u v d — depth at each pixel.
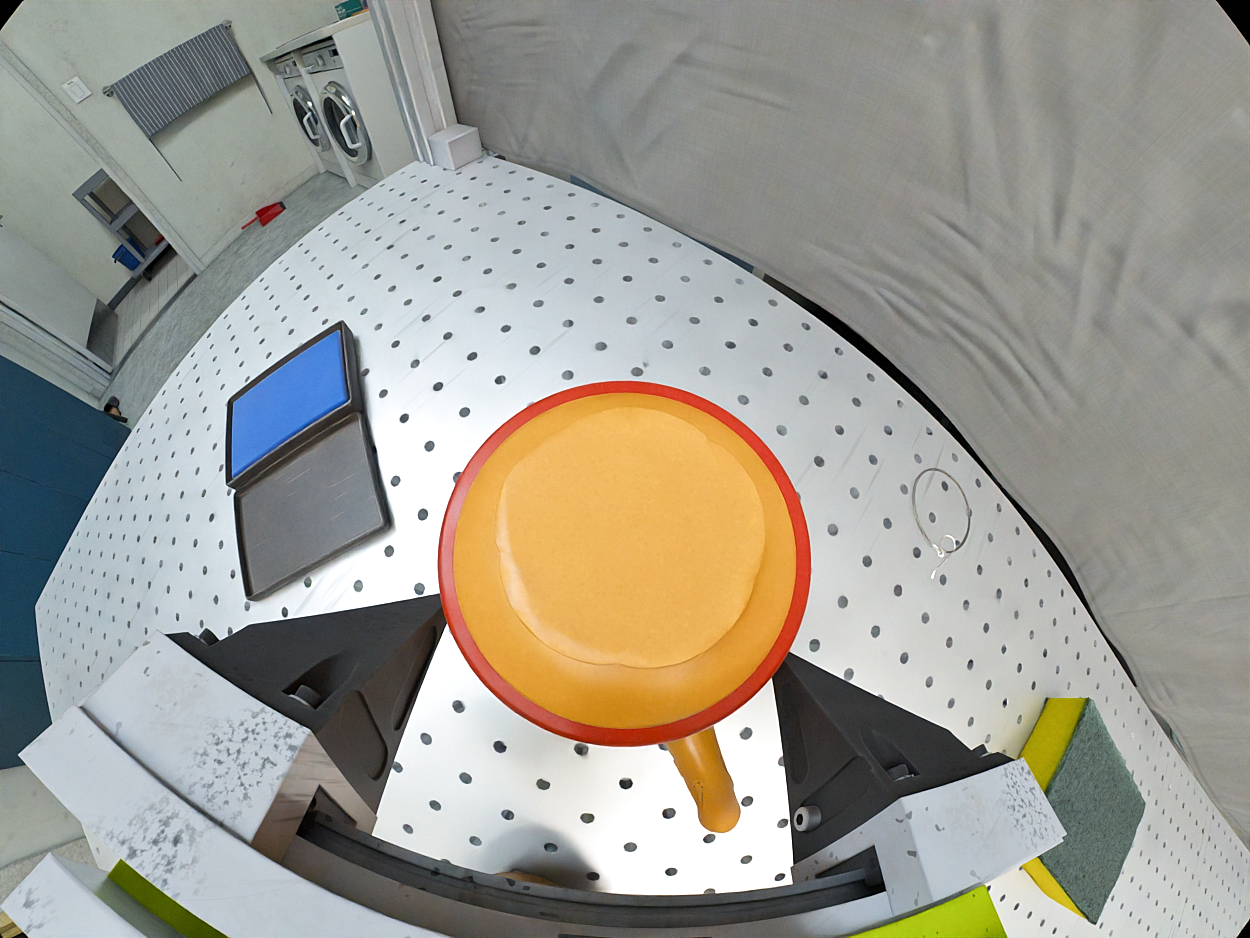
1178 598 0.093
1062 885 0.072
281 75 0.880
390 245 0.260
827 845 0.053
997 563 0.181
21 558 0.276
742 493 0.076
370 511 0.185
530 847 0.136
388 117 0.954
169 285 1.403
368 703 0.059
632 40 0.143
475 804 0.142
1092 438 0.120
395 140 1.061
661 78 0.158
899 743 0.061
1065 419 0.132
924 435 0.208
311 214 1.440
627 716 0.078
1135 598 0.124
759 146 0.168
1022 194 0.088
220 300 1.261
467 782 0.148
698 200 0.225
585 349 0.220
